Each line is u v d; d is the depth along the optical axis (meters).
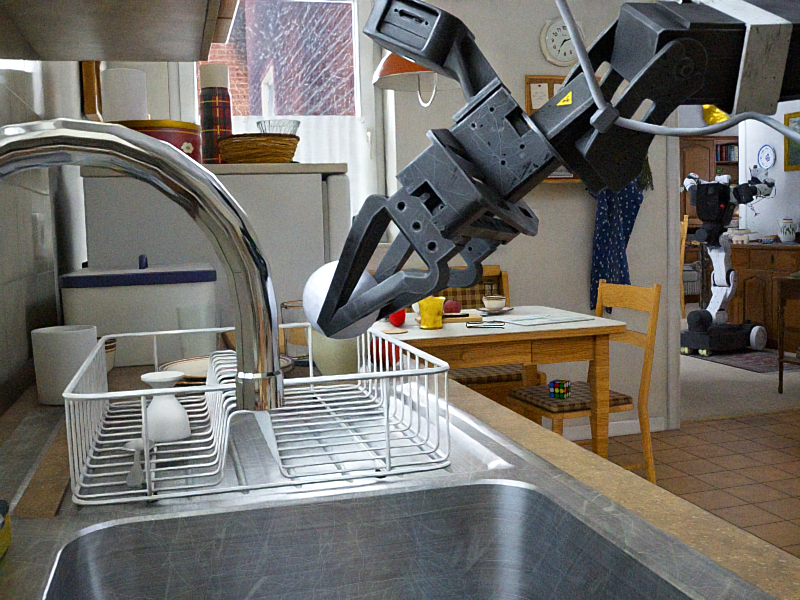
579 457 0.762
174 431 0.821
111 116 1.998
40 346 1.059
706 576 0.491
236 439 0.883
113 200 1.732
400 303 0.471
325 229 1.867
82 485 0.680
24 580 0.513
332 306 0.425
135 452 0.747
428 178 0.360
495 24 3.938
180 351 1.384
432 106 3.887
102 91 2.010
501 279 3.969
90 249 1.727
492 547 0.696
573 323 2.841
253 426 0.940
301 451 0.828
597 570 0.576
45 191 1.625
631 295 3.189
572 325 2.787
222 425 0.737
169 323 1.375
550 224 4.089
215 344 1.415
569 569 0.617
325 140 3.917
